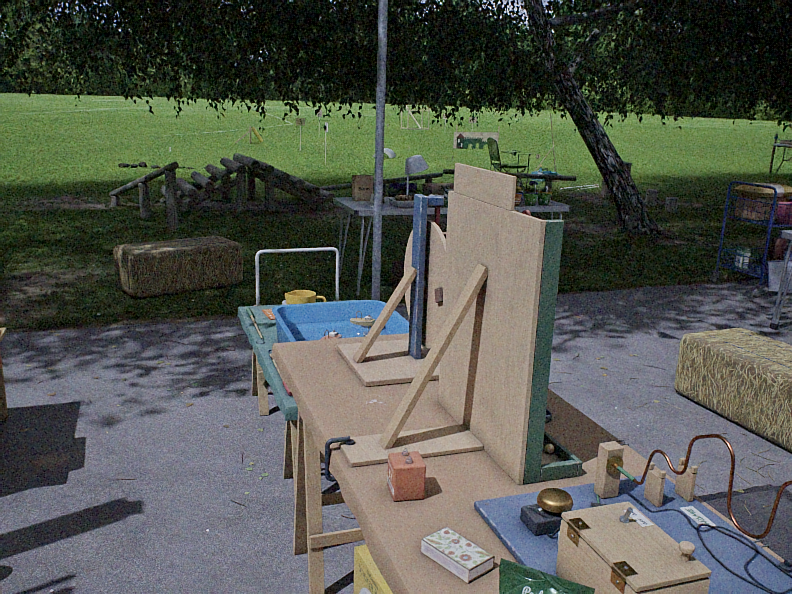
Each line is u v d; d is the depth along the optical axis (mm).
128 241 7543
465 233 1734
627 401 3909
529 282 1457
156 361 4266
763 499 2976
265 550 2544
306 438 2223
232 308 5345
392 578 1278
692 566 1078
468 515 1436
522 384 1509
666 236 8690
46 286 5770
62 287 5756
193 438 3341
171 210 7993
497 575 1259
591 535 1147
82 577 2374
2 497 2817
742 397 3591
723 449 3398
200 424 3483
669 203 10641
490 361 1645
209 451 3226
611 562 1084
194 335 4736
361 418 1851
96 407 3631
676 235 8634
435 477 1576
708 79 7377
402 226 8907
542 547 1313
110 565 2438
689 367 3905
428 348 2324
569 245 8066
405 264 2356
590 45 8417
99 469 3045
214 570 2429
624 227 8832
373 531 1381
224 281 5869
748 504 2935
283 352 2301
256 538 2610
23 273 6142
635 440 3461
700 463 3259
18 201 9868
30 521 2668
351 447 1670
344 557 2519
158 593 2310
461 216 1750
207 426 3464
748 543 1345
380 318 2180
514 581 1013
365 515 1431
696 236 8854
